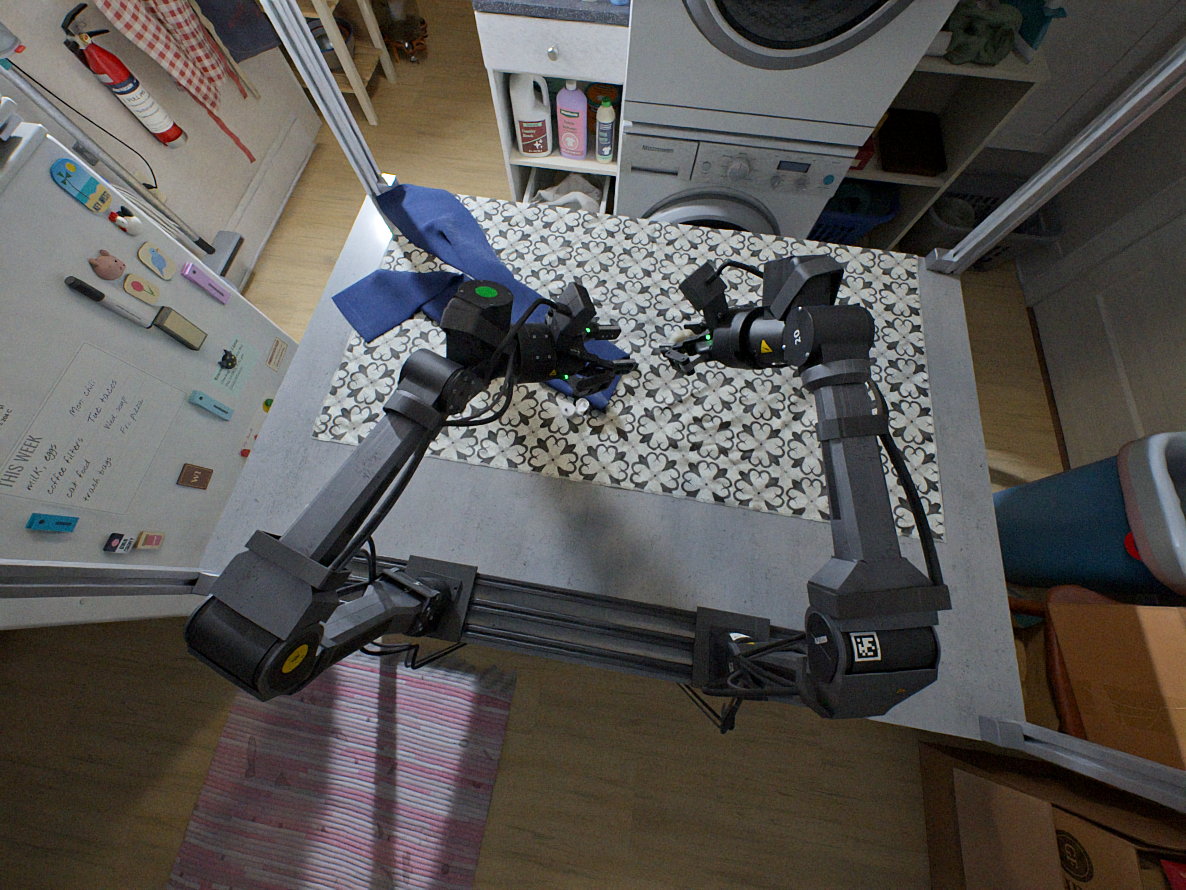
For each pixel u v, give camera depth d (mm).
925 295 1006
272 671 334
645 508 834
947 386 926
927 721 717
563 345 529
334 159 2202
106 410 800
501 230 1063
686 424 892
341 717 1371
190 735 1358
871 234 2017
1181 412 1371
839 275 421
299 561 350
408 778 1318
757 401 911
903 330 972
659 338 961
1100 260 1648
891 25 815
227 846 1259
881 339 964
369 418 892
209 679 1410
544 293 1000
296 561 350
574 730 1368
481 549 806
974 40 1195
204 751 1344
